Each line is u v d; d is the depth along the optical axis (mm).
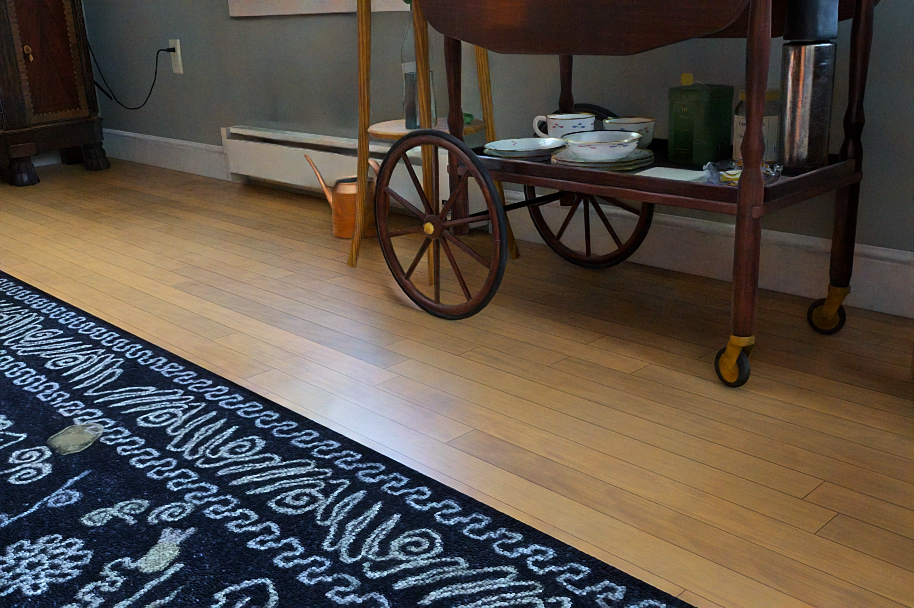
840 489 1062
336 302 1808
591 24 1297
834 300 1499
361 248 2197
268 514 1055
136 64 3443
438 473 1139
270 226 2459
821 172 1341
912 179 1540
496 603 882
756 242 1253
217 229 2453
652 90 1861
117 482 1142
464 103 2254
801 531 984
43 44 3232
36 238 2445
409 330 1637
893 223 1580
